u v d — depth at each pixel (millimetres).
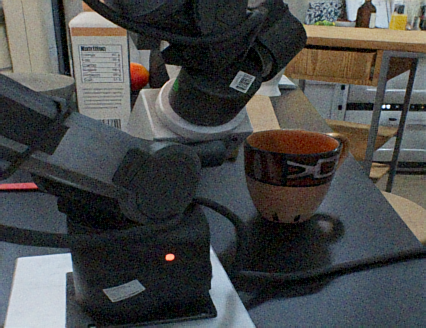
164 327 347
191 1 304
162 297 356
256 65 385
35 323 349
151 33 310
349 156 730
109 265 328
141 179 288
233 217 373
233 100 368
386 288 414
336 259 456
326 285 416
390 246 480
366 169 1932
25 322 350
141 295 345
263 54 383
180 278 352
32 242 200
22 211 538
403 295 405
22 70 1093
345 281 422
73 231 328
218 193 594
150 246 332
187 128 406
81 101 726
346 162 705
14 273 409
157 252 338
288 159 466
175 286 354
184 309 361
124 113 744
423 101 2694
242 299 396
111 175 270
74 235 225
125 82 724
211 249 450
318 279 424
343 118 2737
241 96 368
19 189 594
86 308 354
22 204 555
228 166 681
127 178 278
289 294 403
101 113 739
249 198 581
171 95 401
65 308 360
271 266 443
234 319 357
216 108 379
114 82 721
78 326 341
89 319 349
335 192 603
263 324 367
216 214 540
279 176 478
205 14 311
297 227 514
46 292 384
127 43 703
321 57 1836
